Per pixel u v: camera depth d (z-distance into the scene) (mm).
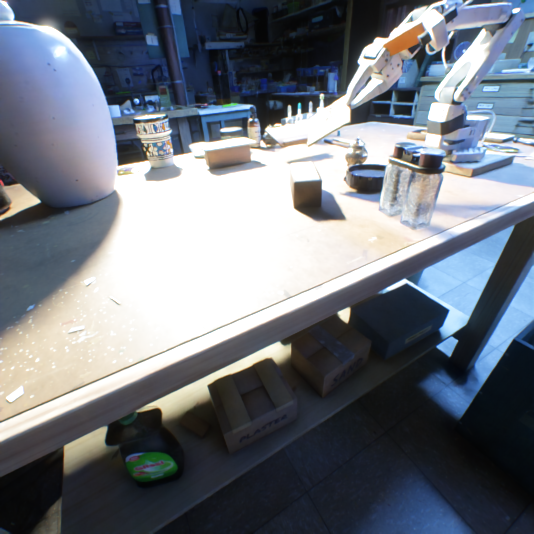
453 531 678
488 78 1784
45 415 194
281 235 387
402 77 2651
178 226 432
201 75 3892
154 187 602
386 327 861
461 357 1012
